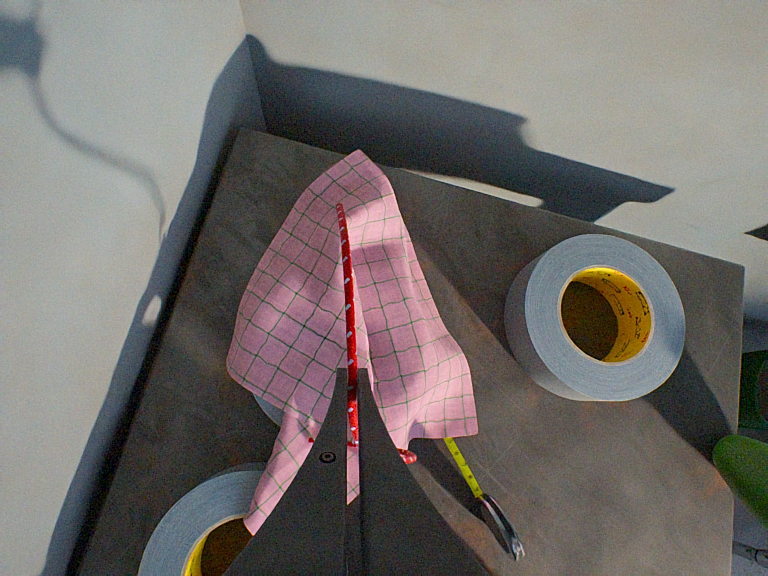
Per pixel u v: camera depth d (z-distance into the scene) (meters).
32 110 0.208
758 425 0.782
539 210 0.466
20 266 0.226
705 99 0.384
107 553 0.361
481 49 0.391
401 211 0.451
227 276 0.419
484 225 0.456
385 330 0.373
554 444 0.415
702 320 0.458
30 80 0.203
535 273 0.398
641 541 0.404
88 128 0.249
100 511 0.368
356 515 0.385
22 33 0.192
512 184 0.581
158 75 0.305
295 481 0.127
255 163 0.446
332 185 0.394
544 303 0.393
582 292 0.451
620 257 0.410
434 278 0.439
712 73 0.359
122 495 0.371
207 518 0.330
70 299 0.274
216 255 0.422
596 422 0.424
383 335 0.372
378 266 0.385
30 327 0.246
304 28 0.417
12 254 0.219
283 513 0.116
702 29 0.327
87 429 0.337
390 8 0.374
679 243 0.621
